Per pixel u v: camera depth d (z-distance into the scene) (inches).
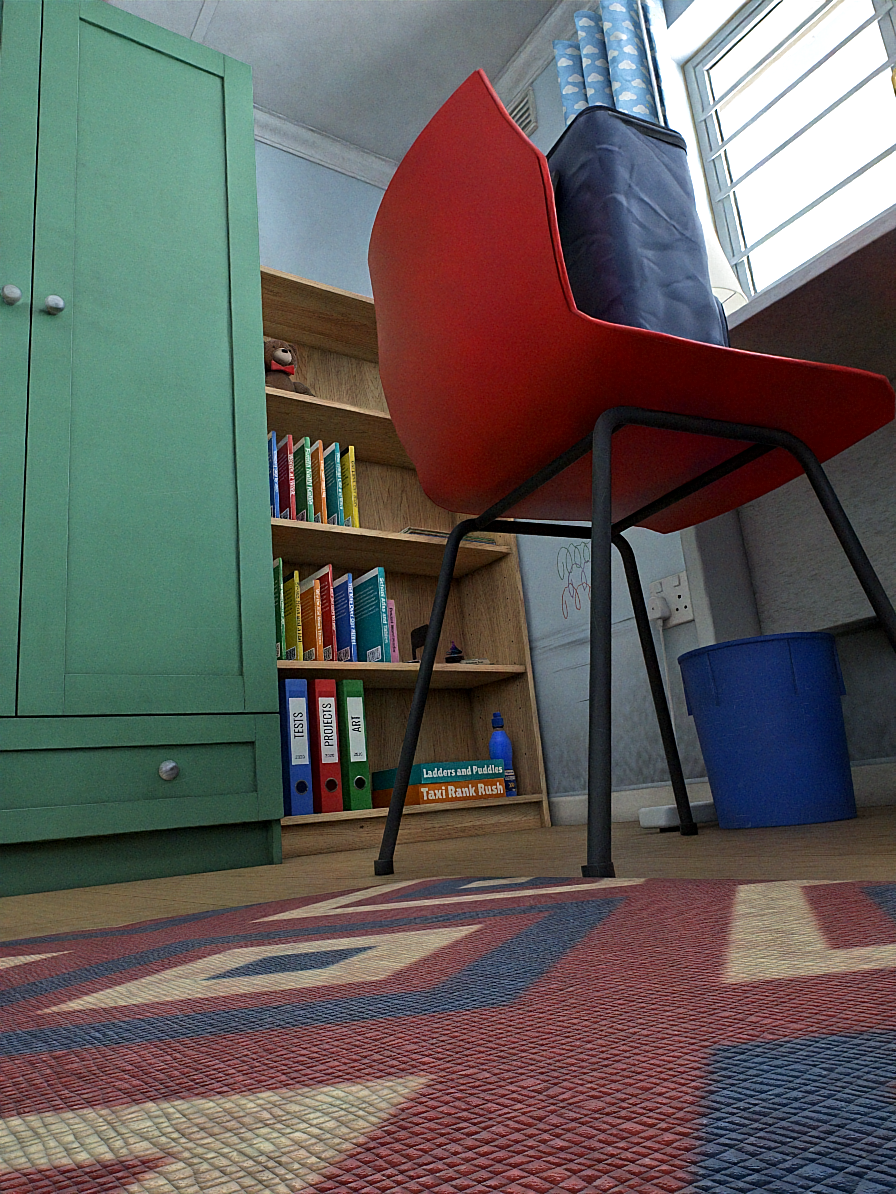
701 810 53.16
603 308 36.23
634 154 37.95
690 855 32.37
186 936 18.83
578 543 89.78
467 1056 7.55
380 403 104.60
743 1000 8.56
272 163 106.93
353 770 77.69
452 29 97.21
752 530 63.54
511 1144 5.49
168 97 73.34
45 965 16.31
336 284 107.53
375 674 84.35
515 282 32.55
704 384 33.37
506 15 96.14
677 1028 7.79
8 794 52.49
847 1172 4.65
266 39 96.21
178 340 67.57
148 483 62.98
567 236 38.79
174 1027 9.85
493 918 16.79
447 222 35.70
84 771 55.27
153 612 60.61
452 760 96.55
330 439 94.29
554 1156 5.24
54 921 30.56
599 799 24.59
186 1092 7.29
